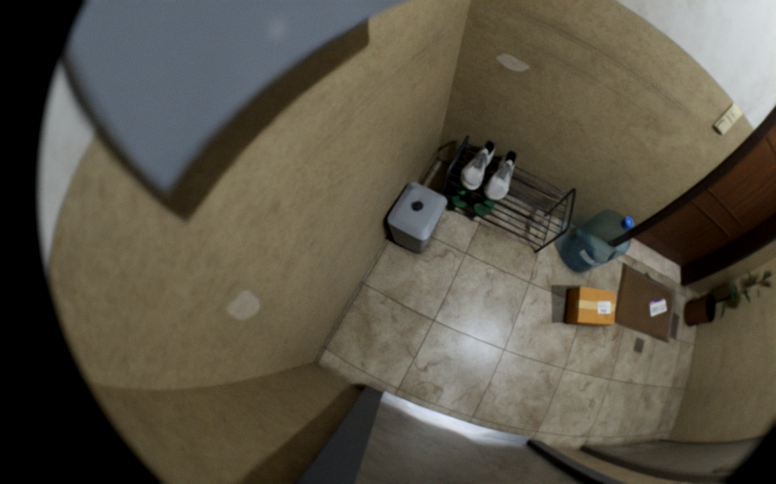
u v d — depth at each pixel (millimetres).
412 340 1090
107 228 84
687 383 934
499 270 1335
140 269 137
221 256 295
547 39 790
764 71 278
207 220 251
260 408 339
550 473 459
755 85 350
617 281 1376
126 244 114
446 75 1010
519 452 680
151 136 62
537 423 894
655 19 506
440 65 882
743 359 513
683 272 1423
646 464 349
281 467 187
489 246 1400
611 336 1178
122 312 93
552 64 860
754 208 723
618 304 1288
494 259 1364
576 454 700
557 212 1536
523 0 709
